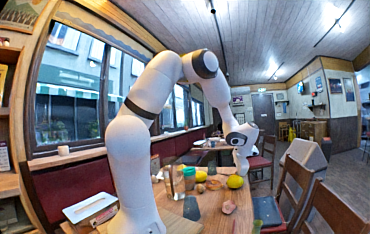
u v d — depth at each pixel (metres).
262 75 4.043
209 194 0.622
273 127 4.997
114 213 0.417
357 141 1.548
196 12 1.376
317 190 0.331
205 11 1.358
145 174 0.313
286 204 0.817
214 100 0.539
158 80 0.340
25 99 0.337
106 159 0.938
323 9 0.685
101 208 0.370
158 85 0.340
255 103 5.233
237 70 3.655
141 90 0.324
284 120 4.775
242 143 0.619
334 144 1.925
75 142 0.773
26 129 0.339
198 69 0.390
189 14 1.411
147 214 0.304
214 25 1.668
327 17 0.779
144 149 0.256
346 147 1.745
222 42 2.166
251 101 5.231
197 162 2.084
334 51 1.539
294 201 0.516
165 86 0.355
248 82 4.968
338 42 1.171
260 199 0.790
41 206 0.326
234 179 0.630
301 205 0.431
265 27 1.574
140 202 0.298
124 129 0.232
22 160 0.291
